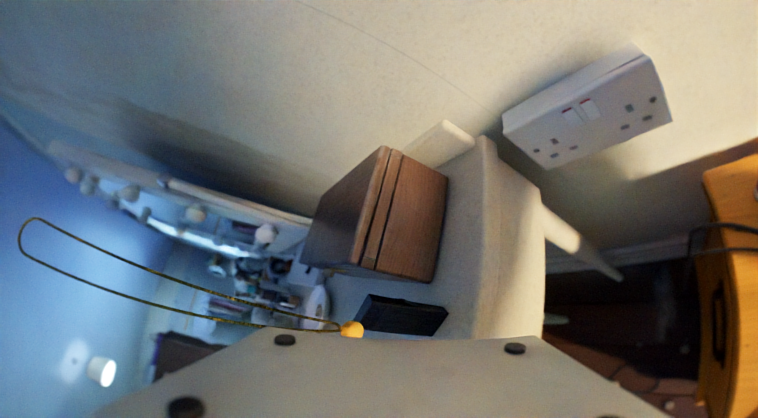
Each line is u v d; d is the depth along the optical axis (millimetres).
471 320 159
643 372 361
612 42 116
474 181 216
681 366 283
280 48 194
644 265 483
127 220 2057
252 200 646
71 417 905
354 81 226
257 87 247
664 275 422
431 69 196
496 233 192
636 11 85
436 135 228
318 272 460
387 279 247
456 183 239
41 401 595
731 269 97
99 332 1717
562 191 326
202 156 438
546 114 175
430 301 204
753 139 96
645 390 330
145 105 289
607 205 325
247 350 52
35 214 772
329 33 175
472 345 62
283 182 493
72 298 1250
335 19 161
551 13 117
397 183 212
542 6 115
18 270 647
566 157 216
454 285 189
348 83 229
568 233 315
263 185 528
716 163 156
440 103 233
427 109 245
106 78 225
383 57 193
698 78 97
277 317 513
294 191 529
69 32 131
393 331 167
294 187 508
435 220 223
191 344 3192
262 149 381
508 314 193
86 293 1469
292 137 337
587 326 563
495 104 217
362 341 67
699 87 103
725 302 143
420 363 52
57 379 887
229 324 4008
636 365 387
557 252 589
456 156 256
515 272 213
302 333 70
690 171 190
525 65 166
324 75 223
